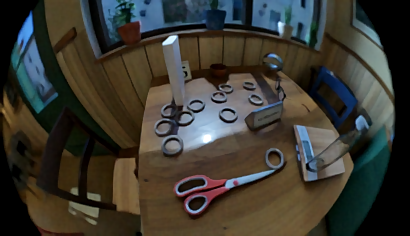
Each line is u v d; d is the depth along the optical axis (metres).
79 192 0.194
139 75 0.509
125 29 0.305
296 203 0.132
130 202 0.363
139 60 0.454
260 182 0.186
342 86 0.284
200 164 0.227
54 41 0.155
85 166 0.296
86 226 0.354
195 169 0.220
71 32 0.193
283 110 0.314
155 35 0.442
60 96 0.382
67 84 0.358
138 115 0.697
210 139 0.267
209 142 0.262
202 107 0.330
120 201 0.358
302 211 0.112
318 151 0.183
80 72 0.368
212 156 0.238
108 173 0.845
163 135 0.282
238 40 0.473
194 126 0.296
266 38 0.444
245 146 0.247
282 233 0.095
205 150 0.249
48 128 0.471
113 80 0.481
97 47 0.362
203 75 0.475
